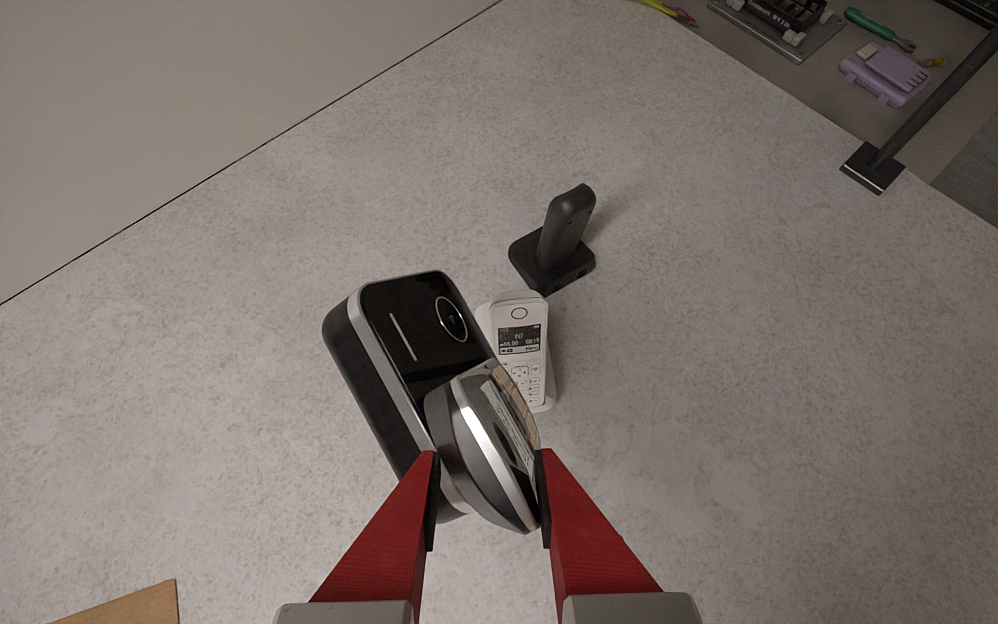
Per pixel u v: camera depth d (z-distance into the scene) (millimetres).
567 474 164
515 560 503
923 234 672
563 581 125
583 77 773
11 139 500
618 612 114
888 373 592
